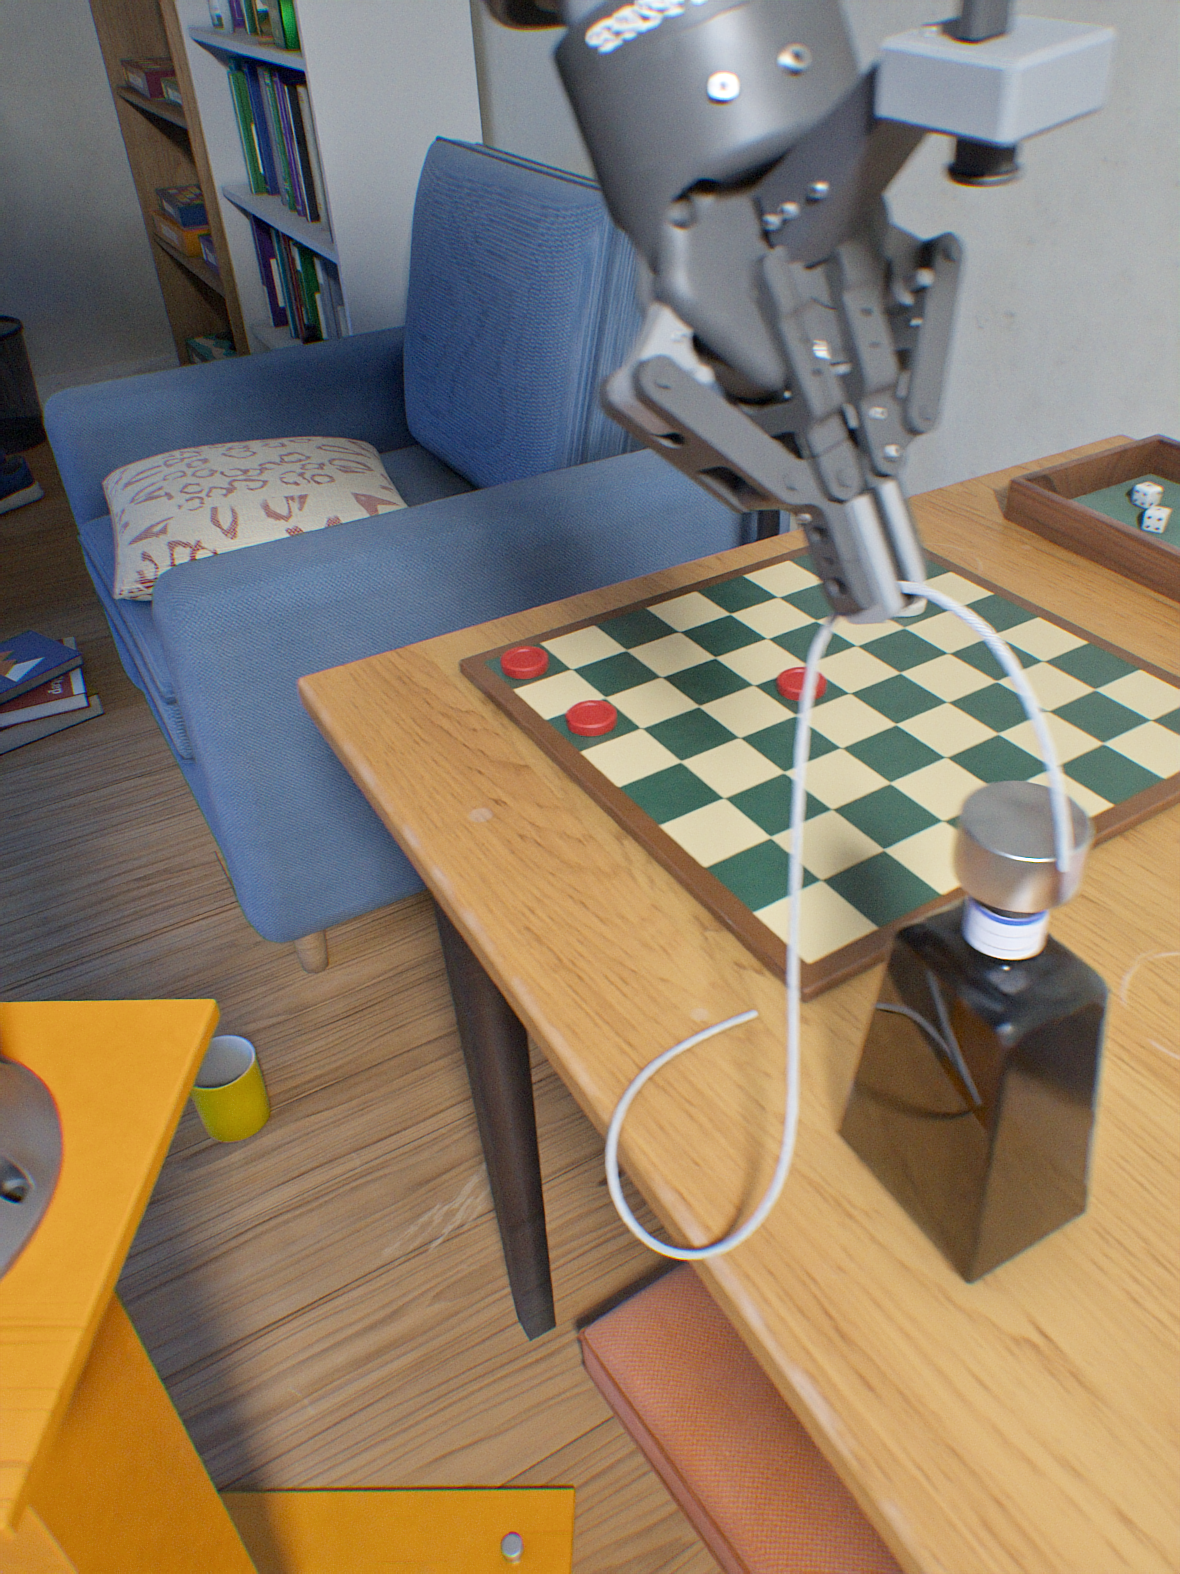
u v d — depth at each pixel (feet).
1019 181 3.839
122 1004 1.818
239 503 4.917
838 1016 1.807
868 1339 1.405
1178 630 2.710
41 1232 1.508
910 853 2.060
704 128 0.972
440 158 5.556
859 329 1.106
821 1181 1.578
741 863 2.048
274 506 4.933
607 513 4.700
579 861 2.108
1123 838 2.128
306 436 6.213
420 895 5.669
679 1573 3.364
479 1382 3.807
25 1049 1.750
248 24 7.433
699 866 2.044
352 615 4.320
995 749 2.301
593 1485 3.554
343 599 4.274
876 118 0.901
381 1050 4.912
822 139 0.952
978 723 2.373
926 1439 1.314
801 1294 1.452
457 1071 4.817
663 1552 3.407
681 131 0.977
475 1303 4.021
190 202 10.030
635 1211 4.290
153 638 4.818
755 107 0.965
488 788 2.286
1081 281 3.760
